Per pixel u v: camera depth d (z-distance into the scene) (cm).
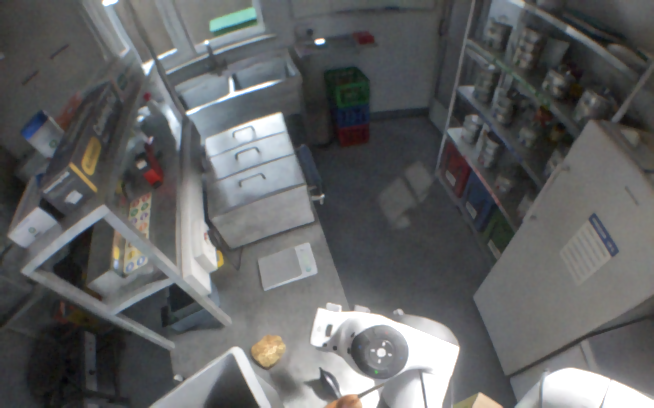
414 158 215.7
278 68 139.0
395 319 41.8
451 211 206.9
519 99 97.9
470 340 192.4
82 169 30.6
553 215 92.8
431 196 209.0
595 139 56.3
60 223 35.3
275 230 101.1
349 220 205.6
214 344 98.7
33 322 137.2
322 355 97.8
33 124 23.1
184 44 99.9
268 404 59.8
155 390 189.8
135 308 199.0
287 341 98.5
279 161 85.3
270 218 94.0
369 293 197.1
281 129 88.3
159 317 197.3
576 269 93.9
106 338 173.2
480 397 94.4
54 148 32.4
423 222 205.2
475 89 112.0
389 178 211.9
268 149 86.5
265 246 103.8
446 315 194.8
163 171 70.1
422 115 225.4
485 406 94.0
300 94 140.6
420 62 162.1
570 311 106.8
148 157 58.7
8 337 113.4
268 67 135.5
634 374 102.6
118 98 37.6
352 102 171.5
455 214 206.4
